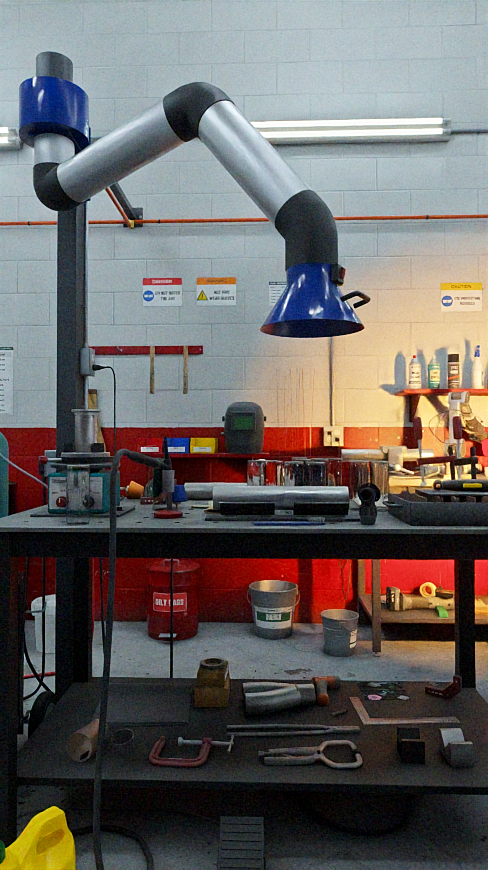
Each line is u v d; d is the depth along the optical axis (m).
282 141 3.678
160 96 3.748
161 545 1.529
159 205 3.735
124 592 3.696
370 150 3.691
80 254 2.544
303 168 3.705
